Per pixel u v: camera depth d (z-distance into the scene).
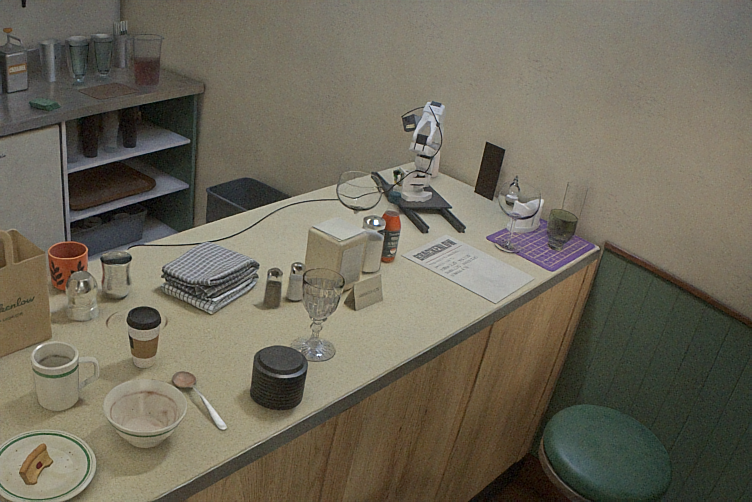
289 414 1.333
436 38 2.121
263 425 1.309
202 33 2.969
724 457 1.800
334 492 1.560
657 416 1.963
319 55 2.530
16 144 2.722
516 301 1.697
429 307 1.633
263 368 1.315
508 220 2.036
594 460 1.583
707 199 1.616
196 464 1.230
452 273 1.759
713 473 1.845
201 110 3.171
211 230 1.907
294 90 2.697
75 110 2.770
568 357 2.168
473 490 2.243
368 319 1.586
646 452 1.601
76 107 2.780
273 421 1.317
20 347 1.473
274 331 1.542
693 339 1.787
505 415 2.076
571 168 1.931
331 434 1.431
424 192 2.059
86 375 1.415
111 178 3.403
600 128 1.805
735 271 1.616
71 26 3.244
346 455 1.504
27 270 1.390
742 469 1.757
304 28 2.531
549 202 2.035
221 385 1.397
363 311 1.612
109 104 2.848
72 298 1.535
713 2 1.377
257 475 1.334
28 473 1.171
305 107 2.688
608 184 1.852
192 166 3.335
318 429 1.388
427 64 2.189
